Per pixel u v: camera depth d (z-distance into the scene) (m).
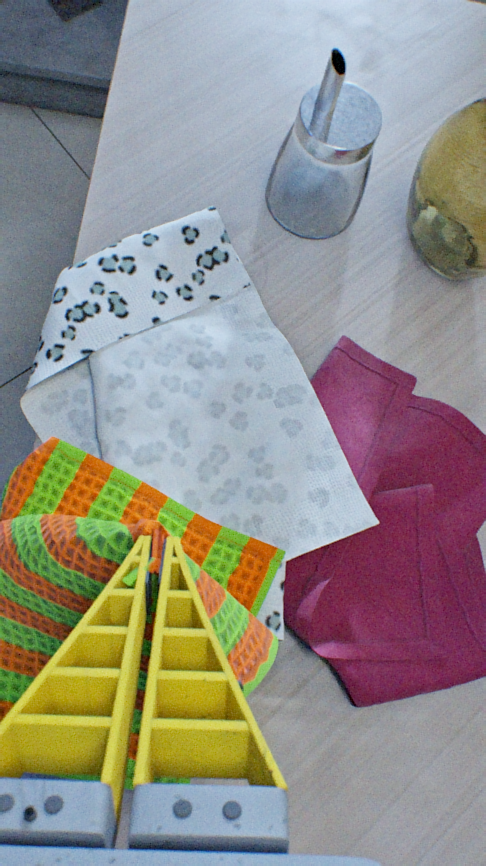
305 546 0.432
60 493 0.441
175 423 0.465
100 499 0.439
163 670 0.224
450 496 0.479
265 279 0.516
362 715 0.438
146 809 0.171
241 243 0.522
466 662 0.445
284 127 0.556
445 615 0.457
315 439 0.464
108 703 0.210
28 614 0.373
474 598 0.462
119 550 0.276
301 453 0.459
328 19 0.592
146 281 0.489
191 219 0.503
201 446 0.465
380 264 0.531
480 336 0.523
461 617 0.458
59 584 0.327
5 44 1.461
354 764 0.430
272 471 0.453
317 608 0.441
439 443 0.477
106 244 0.510
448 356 0.515
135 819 0.169
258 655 0.330
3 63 1.456
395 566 0.458
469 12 0.613
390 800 0.426
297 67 0.574
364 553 0.456
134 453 0.451
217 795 0.174
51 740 0.194
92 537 0.290
